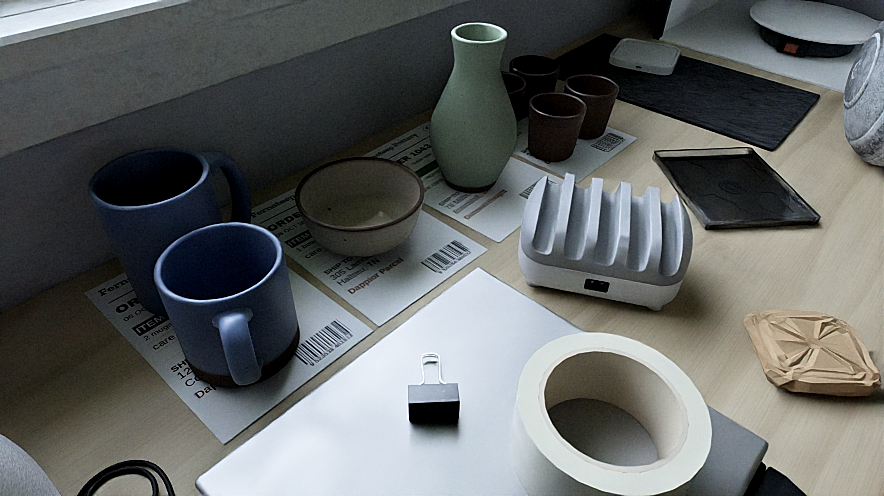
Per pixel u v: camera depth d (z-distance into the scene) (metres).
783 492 0.348
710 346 0.472
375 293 0.509
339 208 0.583
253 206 0.606
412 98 0.753
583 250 0.470
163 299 0.381
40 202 0.472
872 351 0.472
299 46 0.572
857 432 0.414
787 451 0.401
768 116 0.779
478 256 0.551
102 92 0.456
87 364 0.445
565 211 0.490
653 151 0.710
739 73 0.887
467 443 0.356
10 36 0.373
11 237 0.468
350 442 0.355
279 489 0.331
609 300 0.510
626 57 0.894
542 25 0.902
